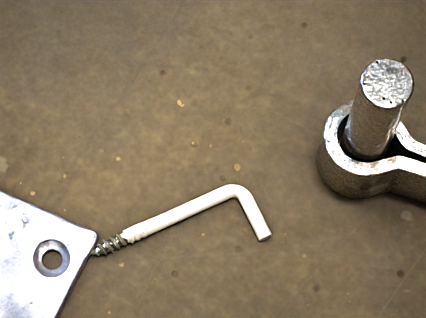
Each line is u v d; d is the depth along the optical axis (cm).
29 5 45.2
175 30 44.9
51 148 43.4
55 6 45.2
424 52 44.8
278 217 42.6
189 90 44.2
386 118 37.1
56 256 42.1
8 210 42.2
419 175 40.6
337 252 42.3
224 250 42.2
